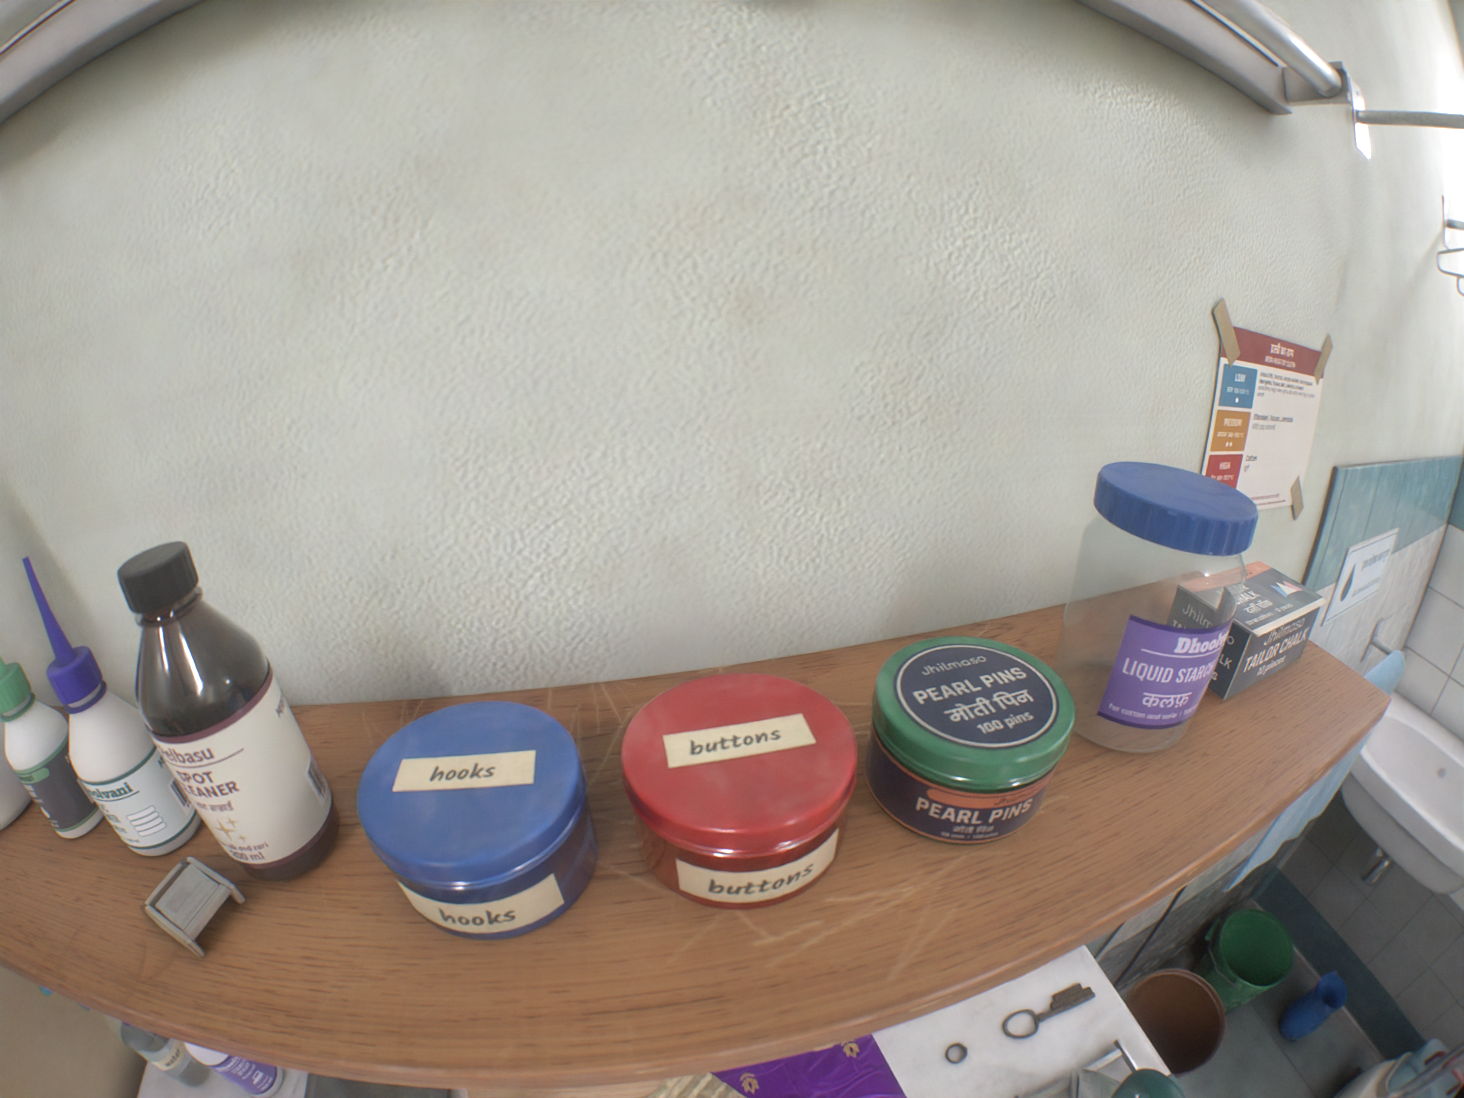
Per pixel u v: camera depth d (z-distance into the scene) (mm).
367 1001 132
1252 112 235
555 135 202
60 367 175
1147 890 155
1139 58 216
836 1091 408
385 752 185
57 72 103
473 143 196
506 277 222
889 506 297
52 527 202
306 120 173
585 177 212
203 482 221
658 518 276
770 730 198
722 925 171
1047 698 200
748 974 153
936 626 335
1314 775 176
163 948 124
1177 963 988
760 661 316
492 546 265
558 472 259
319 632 263
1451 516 577
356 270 206
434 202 203
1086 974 473
